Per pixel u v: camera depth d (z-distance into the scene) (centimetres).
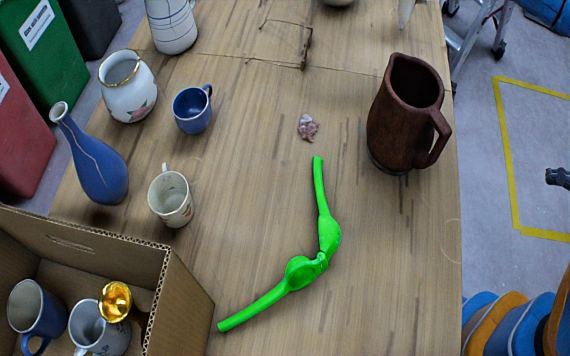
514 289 140.6
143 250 40.0
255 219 65.5
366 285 58.9
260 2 93.8
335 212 65.2
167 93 80.6
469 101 188.9
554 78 195.9
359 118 74.3
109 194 62.2
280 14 90.9
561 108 184.6
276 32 87.7
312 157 70.6
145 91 71.2
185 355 45.1
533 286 140.0
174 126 76.1
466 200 161.9
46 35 167.0
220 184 69.1
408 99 65.3
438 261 59.7
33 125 169.1
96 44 212.6
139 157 73.1
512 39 212.6
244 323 57.2
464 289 143.2
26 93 160.6
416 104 64.8
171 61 85.4
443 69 79.9
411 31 86.2
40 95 176.5
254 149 72.2
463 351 79.1
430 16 88.9
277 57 83.5
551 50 208.0
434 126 52.8
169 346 39.3
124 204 68.3
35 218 40.7
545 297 66.0
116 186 62.5
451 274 58.4
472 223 156.5
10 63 156.3
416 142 58.6
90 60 222.3
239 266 61.7
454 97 190.5
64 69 188.0
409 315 56.0
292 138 72.9
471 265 147.6
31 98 182.0
